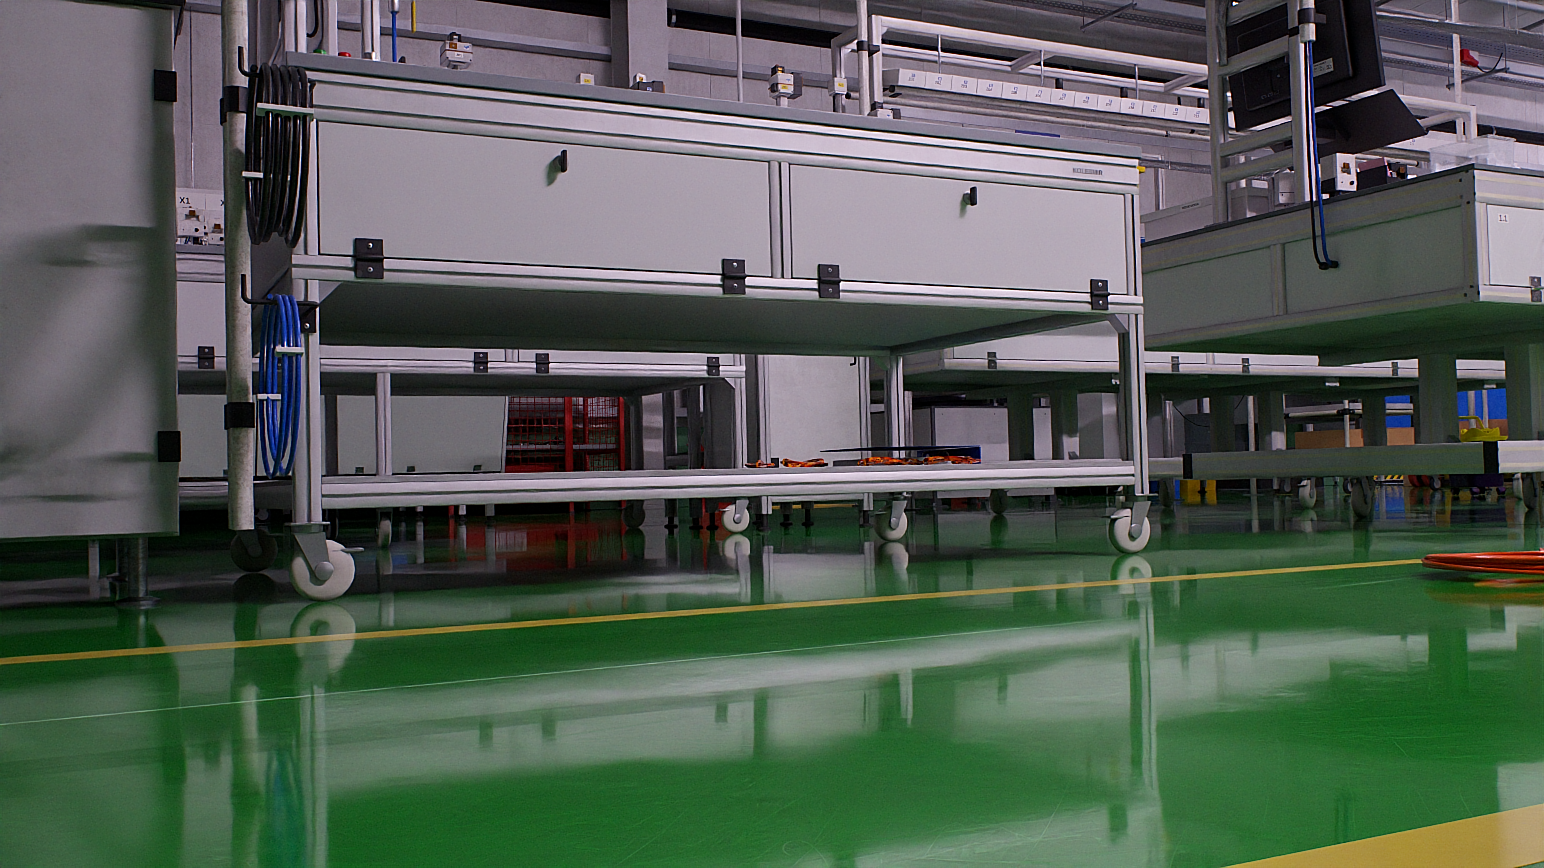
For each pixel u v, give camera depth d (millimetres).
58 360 2149
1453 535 3389
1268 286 3913
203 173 8983
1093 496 10426
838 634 1556
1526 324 4171
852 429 5089
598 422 10135
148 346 2208
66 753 946
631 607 1964
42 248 2145
